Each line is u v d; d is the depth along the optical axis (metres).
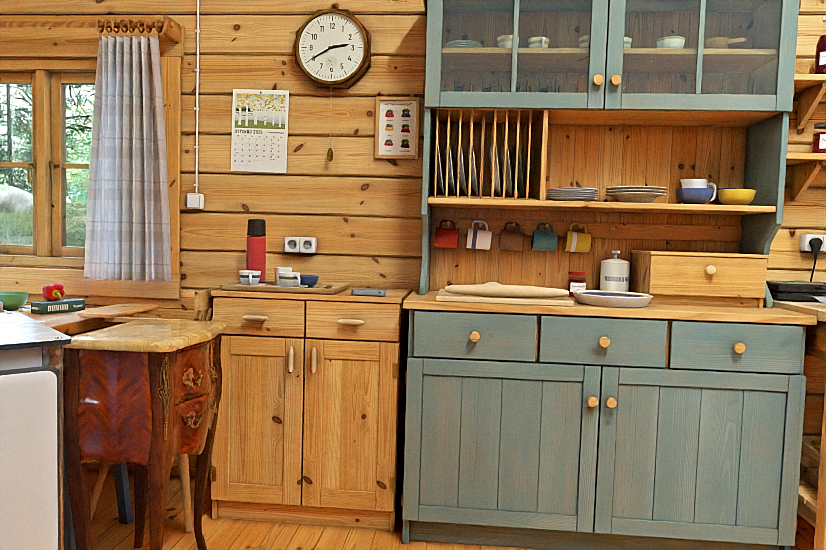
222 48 2.625
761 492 2.073
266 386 2.286
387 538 2.242
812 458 2.217
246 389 2.293
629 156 2.481
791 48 2.131
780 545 2.118
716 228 2.454
